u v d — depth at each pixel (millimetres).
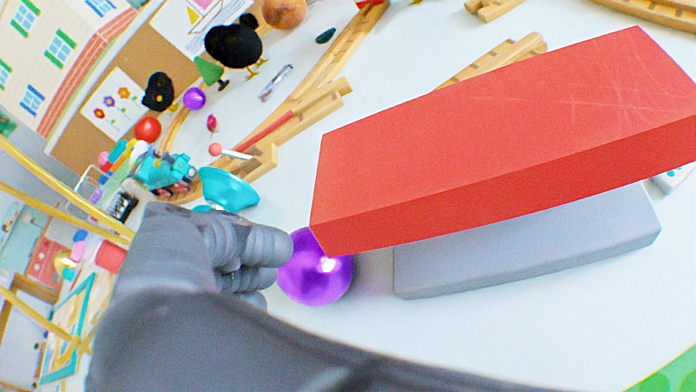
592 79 67
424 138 90
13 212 1744
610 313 90
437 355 122
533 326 106
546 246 107
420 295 136
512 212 73
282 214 233
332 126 260
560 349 95
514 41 186
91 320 331
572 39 168
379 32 314
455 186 76
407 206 82
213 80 487
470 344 117
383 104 240
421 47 256
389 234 89
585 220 102
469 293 130
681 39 114
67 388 296
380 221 87
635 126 54
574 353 91
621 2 146
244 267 80
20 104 644
